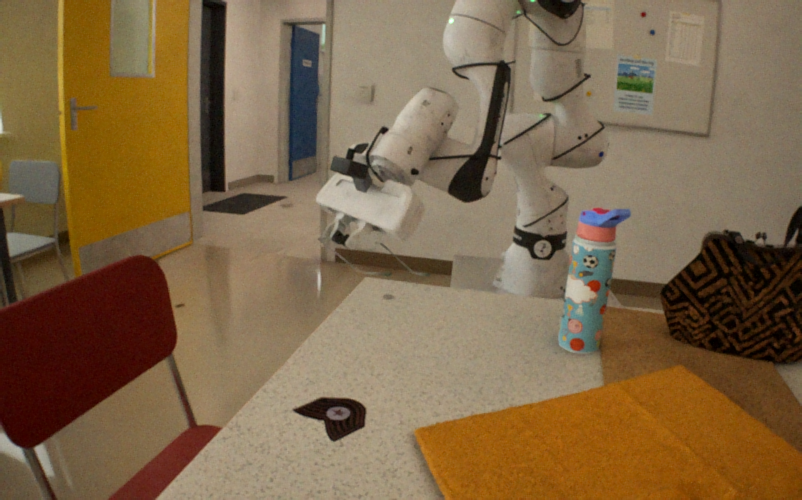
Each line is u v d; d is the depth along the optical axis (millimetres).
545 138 1001
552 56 938
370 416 547
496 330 780
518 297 921
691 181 2791
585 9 2679
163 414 1642
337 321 787
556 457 462
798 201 2647
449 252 3248
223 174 5674
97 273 713
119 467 1345
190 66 3405
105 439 1460
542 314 847
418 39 2956
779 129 2580
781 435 487
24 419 559
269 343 2242
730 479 412
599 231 662
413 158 811
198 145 3676
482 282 1163
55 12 3047
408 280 3157
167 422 1600
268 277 3076
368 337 739
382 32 2992
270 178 6470
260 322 2449
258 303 2677
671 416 515
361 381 618
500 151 1033
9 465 1245
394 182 781
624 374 641
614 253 675
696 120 2685
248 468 446
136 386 1789
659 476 427
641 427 503
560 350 718
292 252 3600
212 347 2159
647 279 2997
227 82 5502
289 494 418
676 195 2833
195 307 2563
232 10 5342
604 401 551
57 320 633
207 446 470
